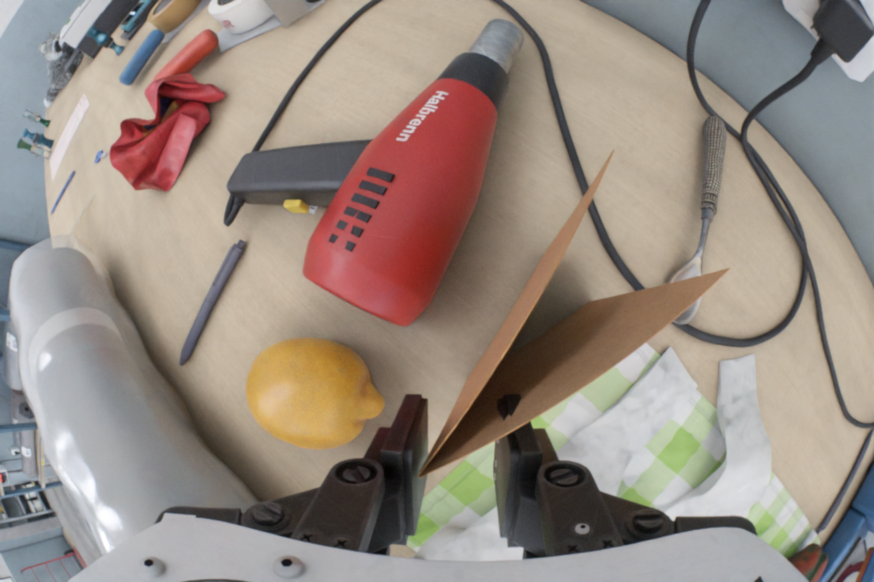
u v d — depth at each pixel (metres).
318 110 0.282
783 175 0.177
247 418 0.263
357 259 0.169
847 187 0.121
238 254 0.275
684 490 0.176
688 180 0.204
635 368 0.201
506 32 0.210
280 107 0.286
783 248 0.174
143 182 0.318
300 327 0.260
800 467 0.138
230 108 0.313
